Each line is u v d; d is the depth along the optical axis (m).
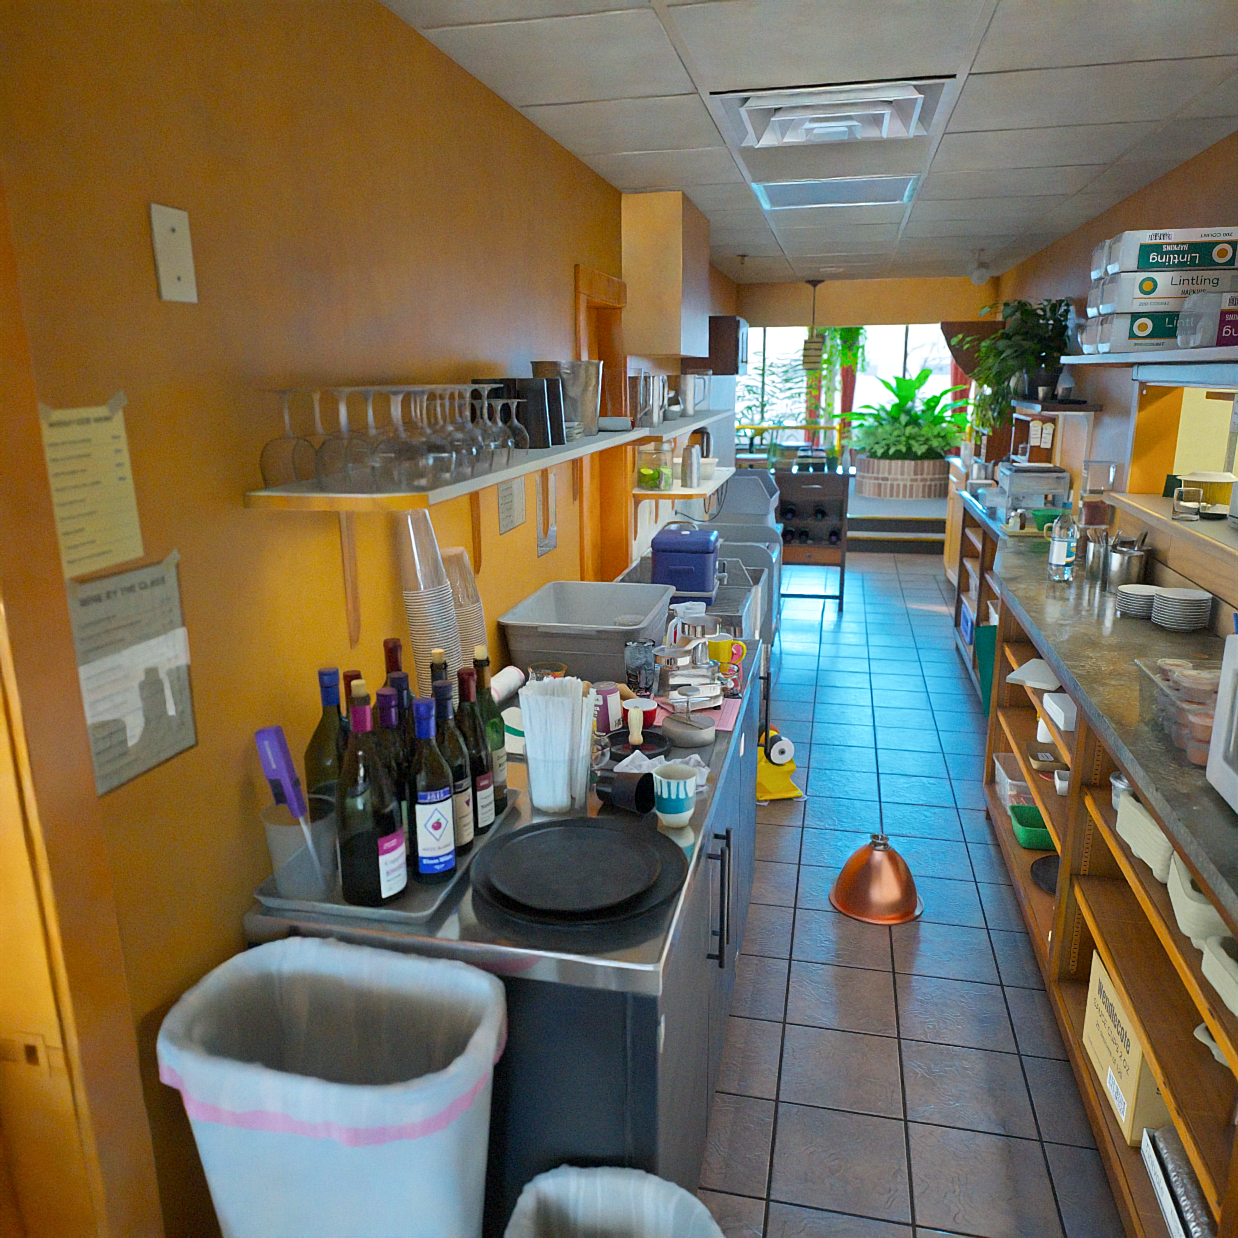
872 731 4.860
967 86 2.380
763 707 5.222
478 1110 1.277
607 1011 1.400
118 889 1.245
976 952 3.012
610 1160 1.463
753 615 4.148
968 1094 2.424
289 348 1.569
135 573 1.246
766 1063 2.540
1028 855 3.278
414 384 2.031
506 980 1.426
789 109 2.543
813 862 3.573
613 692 2.178
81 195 1.132
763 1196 2.130
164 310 1.279
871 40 2.039
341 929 1.466
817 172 3.399
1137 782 1.892
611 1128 1.448
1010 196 3.912
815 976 2.901
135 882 1.275
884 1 1.824
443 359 2.171
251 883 1.535
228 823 1.468
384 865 1.497
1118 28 1.979
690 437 4.758
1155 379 3.323
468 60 2.144
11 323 1.024
